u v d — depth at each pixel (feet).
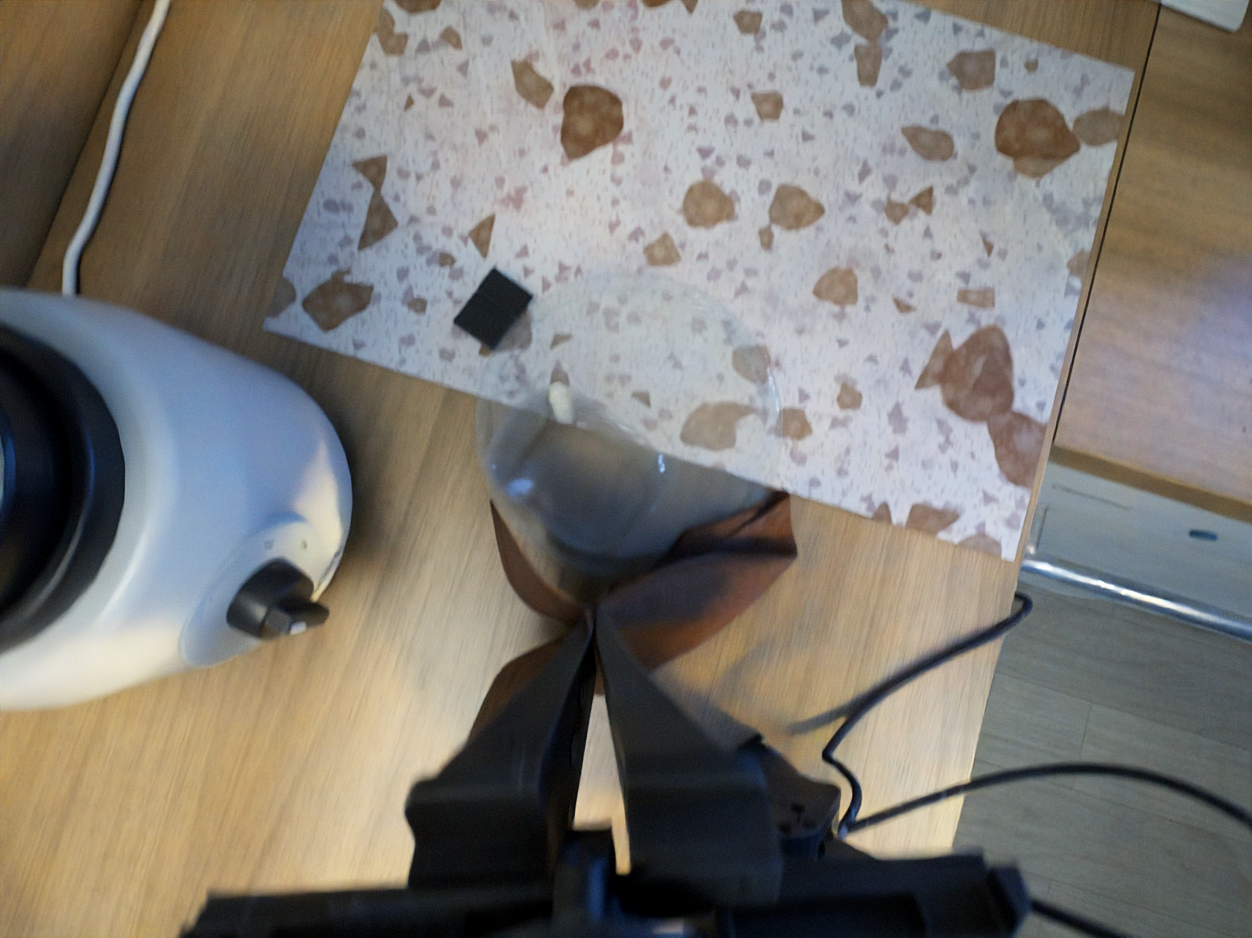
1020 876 0.397
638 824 0.400
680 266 1.192
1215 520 1.406
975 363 1.186
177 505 0.704
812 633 1.142
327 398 1.162
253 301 1.176
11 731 1.099
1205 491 1.186
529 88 1.217
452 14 1.228
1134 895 3.985
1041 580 3.465
